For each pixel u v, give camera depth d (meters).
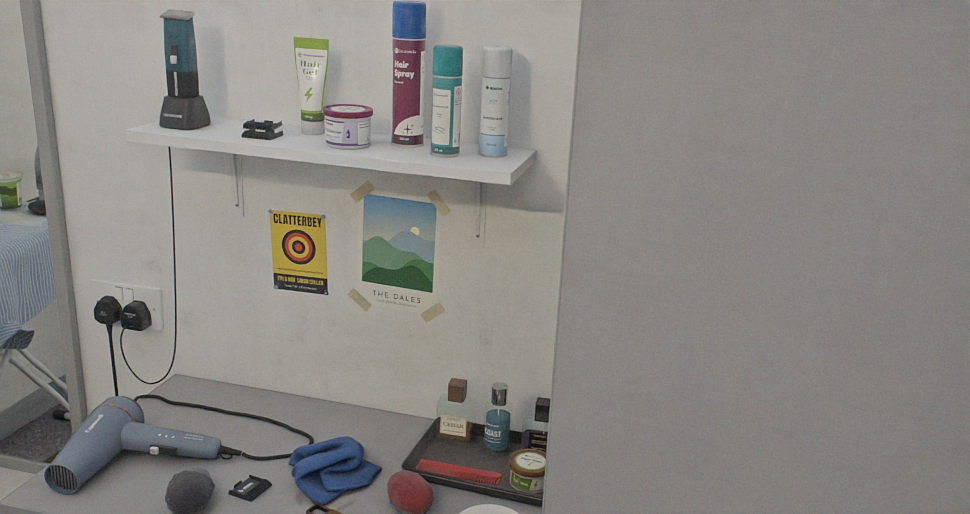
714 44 0.758
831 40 0.735
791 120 0.761
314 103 1.438
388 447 1.518
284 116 1.531
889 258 0.776
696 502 0.895
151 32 1.546
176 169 1.617
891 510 0.845
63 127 1.651
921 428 0.814
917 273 0.774
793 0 0.733
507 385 1.482
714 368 0.847
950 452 0.814
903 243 0.769
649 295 0.841
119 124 1.618
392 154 1.354
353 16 1.445
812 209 0.779
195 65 1.440
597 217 0.831
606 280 0.847
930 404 0.805
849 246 0.781
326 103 1.503
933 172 0.746
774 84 0.756
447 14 1.405
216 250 1.648
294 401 1.651
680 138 0.789
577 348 0.877
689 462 0.883
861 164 0.758
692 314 0.836
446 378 1.607
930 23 0.713
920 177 0.749
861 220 0.772
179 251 1.670
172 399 1.638
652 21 0.765
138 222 1.673
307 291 1.625
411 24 1.340
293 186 1.567
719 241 0.809
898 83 0.732
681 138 0.789
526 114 1.422
